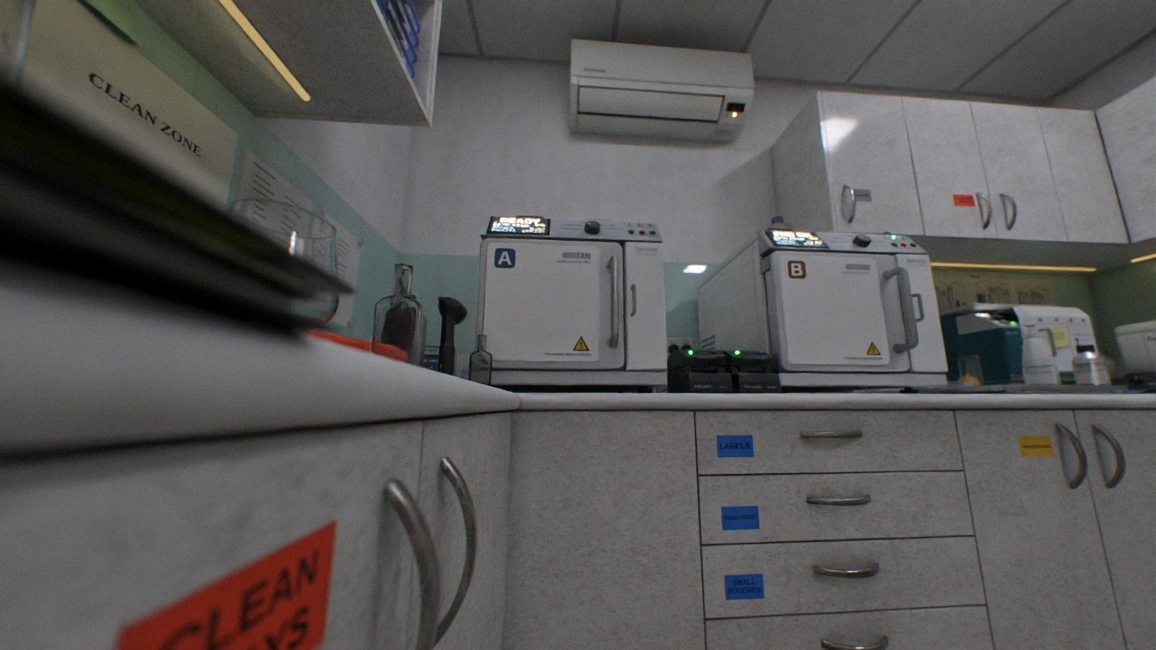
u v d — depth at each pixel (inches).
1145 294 63.16
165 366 3.15
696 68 60.71
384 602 8.78
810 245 40.10
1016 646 31.42
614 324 33.59
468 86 66.02
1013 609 31.94
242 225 3.49
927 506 32.87
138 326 2.99
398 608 9.54
